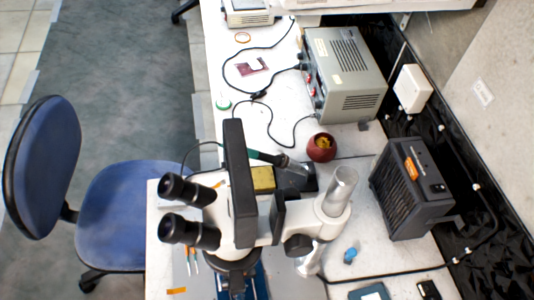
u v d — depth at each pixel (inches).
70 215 49.11
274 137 36.26
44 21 97.43
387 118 36.42
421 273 29.01
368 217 31.68
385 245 30.23
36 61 88.06
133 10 103.18
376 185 32.45
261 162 34.34
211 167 73.43
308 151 34.60
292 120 37.78
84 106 80.58
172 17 98.95
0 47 90.10
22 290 57.11
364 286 28.08
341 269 28.75
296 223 20.44
